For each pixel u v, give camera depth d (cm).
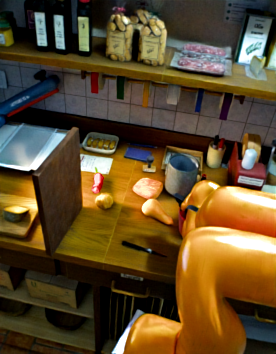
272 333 122.5
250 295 38.5
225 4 113.8
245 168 123.3
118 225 118.2
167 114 145.0
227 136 146.2
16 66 143.6
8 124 150.2
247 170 122.8
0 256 117.4
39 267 117.5
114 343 164.3
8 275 137.9
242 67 116.7
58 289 134.8
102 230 115.9
